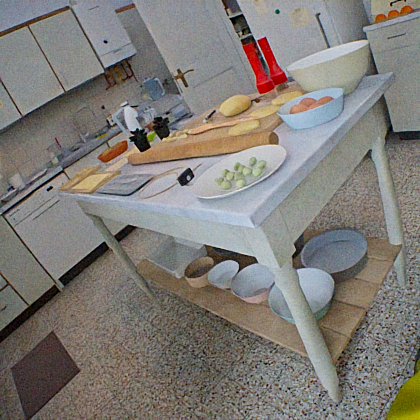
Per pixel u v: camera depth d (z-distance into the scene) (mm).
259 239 623
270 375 1158
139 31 3332
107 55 2844
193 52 2867
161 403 1250
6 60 2281
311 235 1376
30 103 2464
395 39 1698
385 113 2192
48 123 2880
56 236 2497
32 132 2795
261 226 594
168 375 1372
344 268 1121
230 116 1086
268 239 608
